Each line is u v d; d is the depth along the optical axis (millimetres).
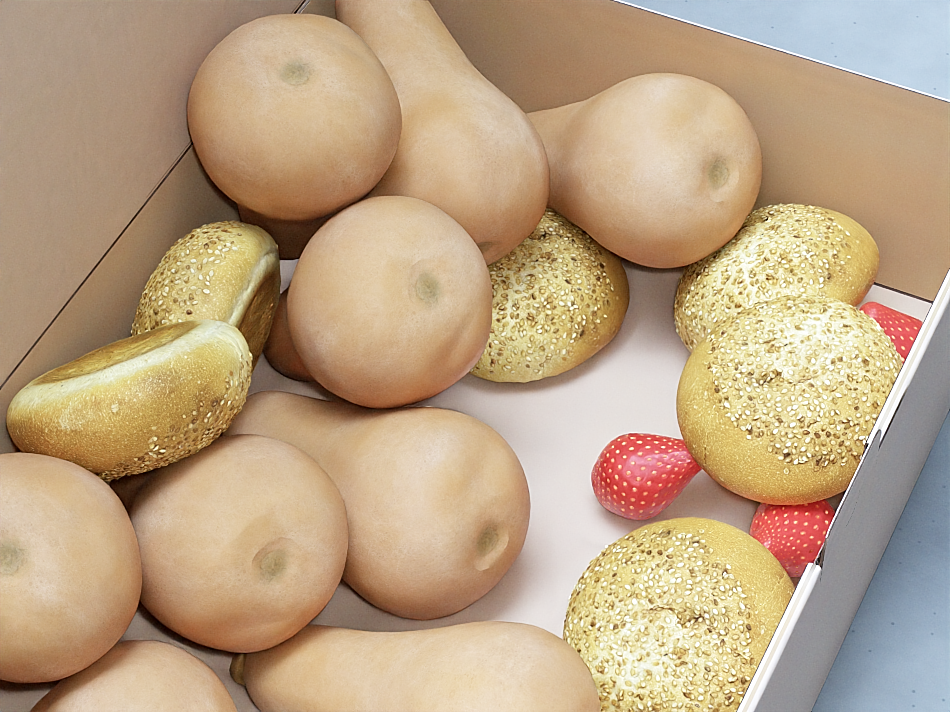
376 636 744
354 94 762
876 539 780
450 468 756
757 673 664
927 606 798
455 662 711
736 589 737
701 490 829
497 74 900
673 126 814
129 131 761
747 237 843
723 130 823
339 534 740
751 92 849
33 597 680
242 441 739
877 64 967
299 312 771
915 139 830
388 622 796
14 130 696
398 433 765
